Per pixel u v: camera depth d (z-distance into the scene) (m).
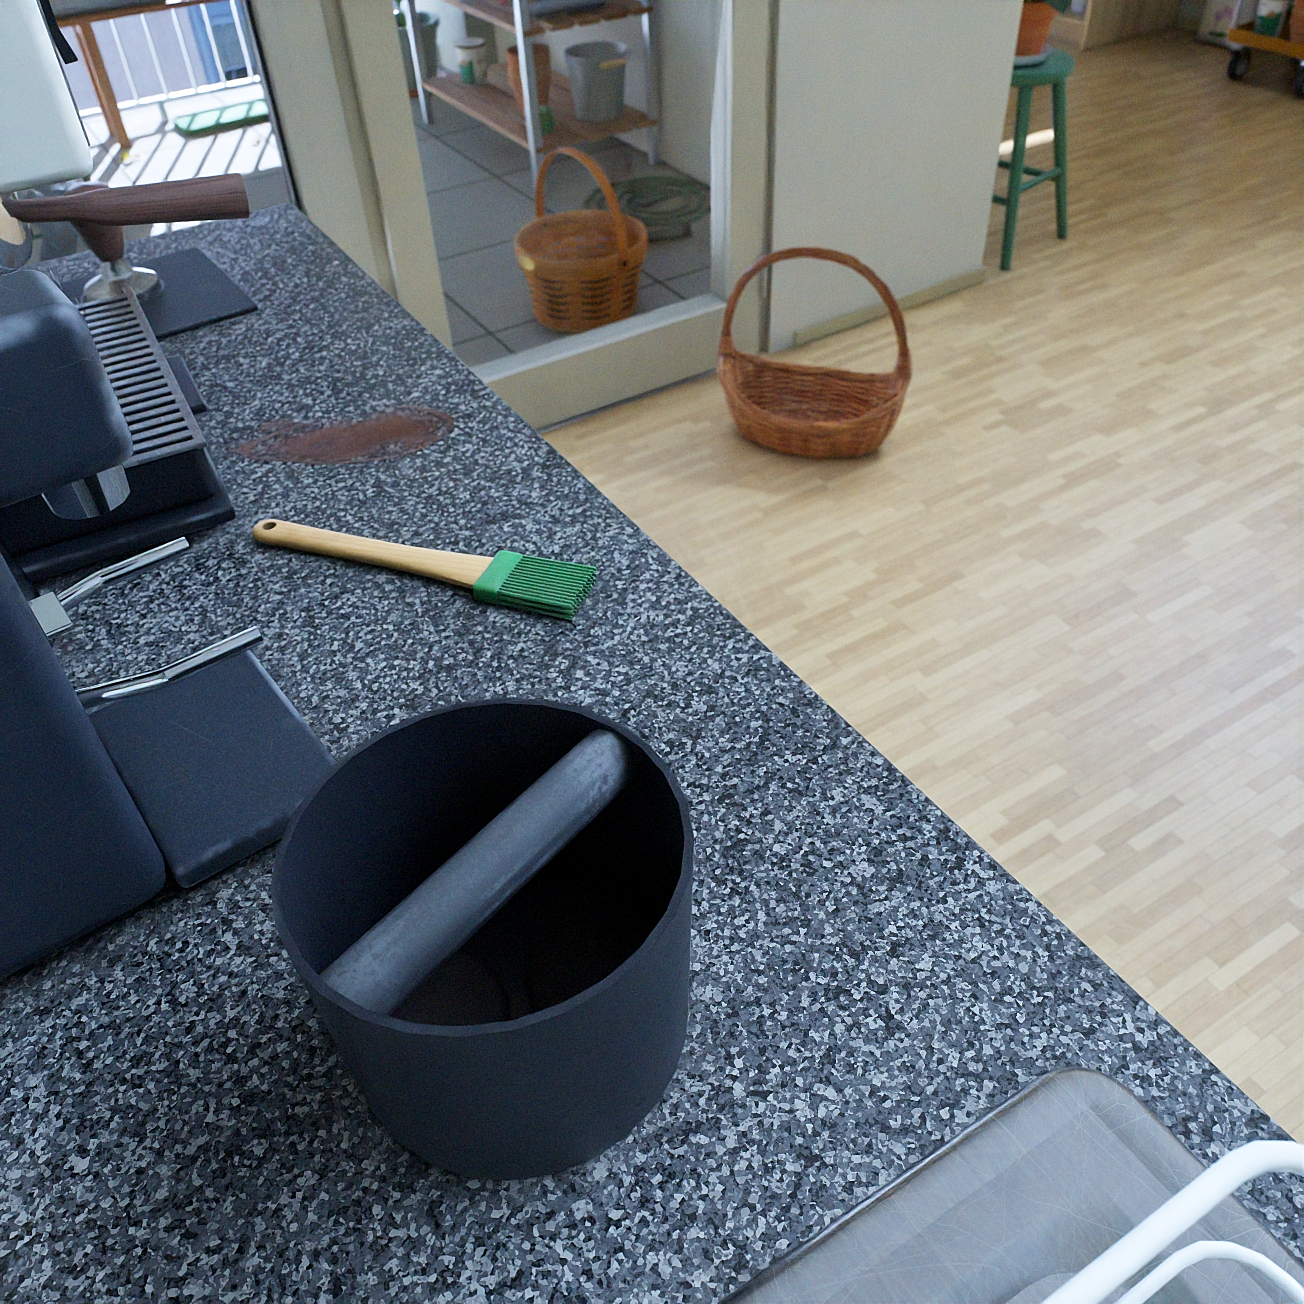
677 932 0.344
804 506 2.238
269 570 0.641
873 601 2.014
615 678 0.563
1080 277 2.946
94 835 0.424
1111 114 3.872
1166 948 1.472
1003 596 2.009
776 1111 0.396
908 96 2.497
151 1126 0.402
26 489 0.379
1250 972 1.441
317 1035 0.426
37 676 0.378
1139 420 2.421
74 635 0.606
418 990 0.418
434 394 0.783
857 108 2.444
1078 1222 0.363
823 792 0.503
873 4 2.320
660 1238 0.367
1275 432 2.364
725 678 0.560
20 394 0.362
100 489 0.403
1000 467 2.311
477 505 0.681
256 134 4.097
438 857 0.441
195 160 3.915
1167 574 2.035
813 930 0.450
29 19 0.484
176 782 0.494
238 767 0.499
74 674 0.583
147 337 0.741
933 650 1.912
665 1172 0.382
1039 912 0.452
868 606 2.004
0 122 0.499
